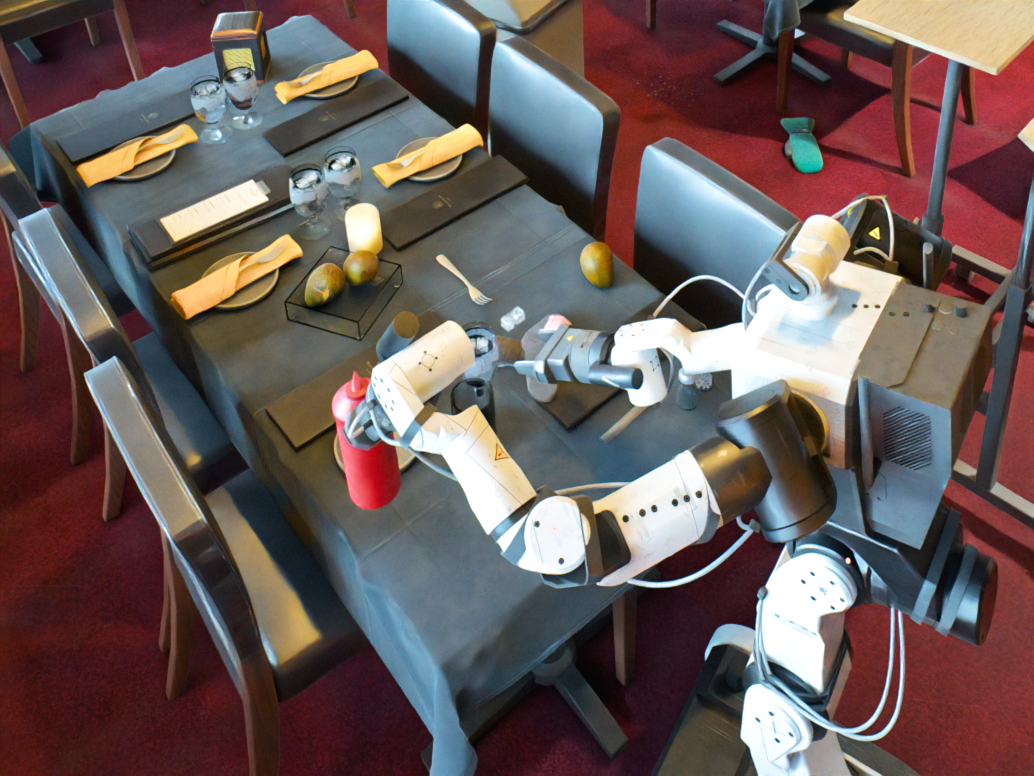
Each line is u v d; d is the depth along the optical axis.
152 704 2.707
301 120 3.176
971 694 2.667
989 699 2.659
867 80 4.595
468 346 1.569
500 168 2.975
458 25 3.280
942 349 1.590
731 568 2.908
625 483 1.600
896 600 1.765
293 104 3.262
